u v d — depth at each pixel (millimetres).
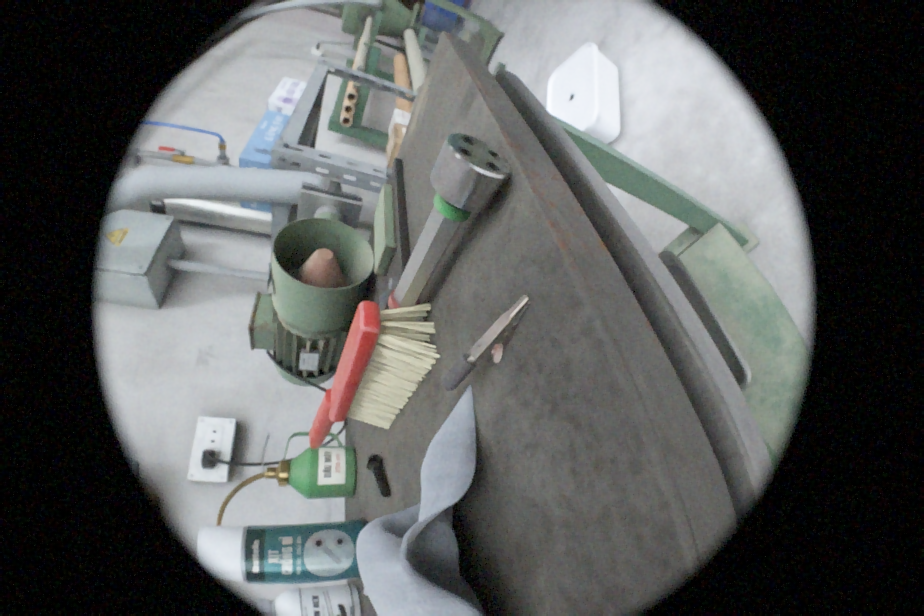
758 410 502
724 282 596
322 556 306
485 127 211
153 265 612
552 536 111
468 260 208
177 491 499
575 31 1381
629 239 157
